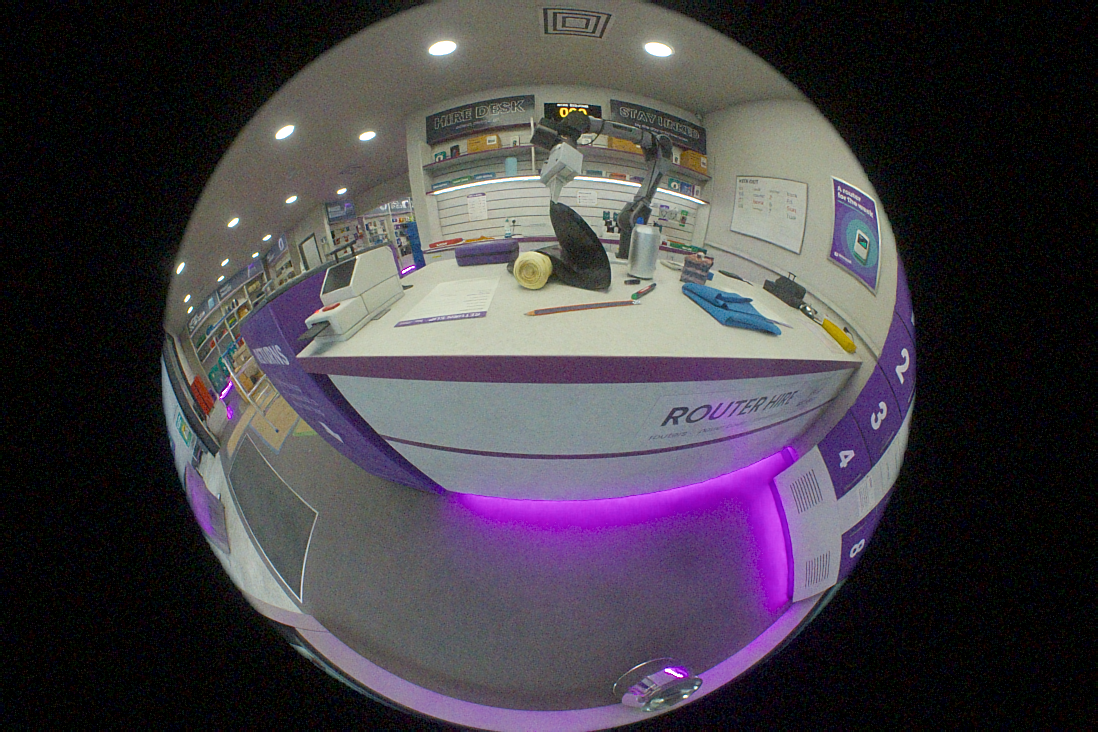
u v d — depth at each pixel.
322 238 2.441
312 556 0.307
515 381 0.211
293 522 0.395
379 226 4.178
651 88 0.545
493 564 0.576
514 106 0.929
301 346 0.232
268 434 0.803
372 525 0.615
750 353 0.180
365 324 0.272
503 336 0.216
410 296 0.362
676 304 0.290
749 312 0.254
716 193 1.117
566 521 0.730
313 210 1.943
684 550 0.524
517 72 0.568
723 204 1.092
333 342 0.236
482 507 0.783
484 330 0.228
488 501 0.808
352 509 0.647
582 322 0.236
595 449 0.379
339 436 0.449
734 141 0.535
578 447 0.373
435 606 0.376
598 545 0.630
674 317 0.250
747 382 0.244
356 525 0.585
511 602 0.442
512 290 0.336
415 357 0.195
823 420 0.396
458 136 1.146
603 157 1.307
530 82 0.739
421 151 1.100
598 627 0.324
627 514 0.724
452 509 0.763
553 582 0.516
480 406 0.296
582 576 0.528
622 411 0.291
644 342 0.200
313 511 0.534
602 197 1.589
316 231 2.296
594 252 0.337
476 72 0.490
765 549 0.317
